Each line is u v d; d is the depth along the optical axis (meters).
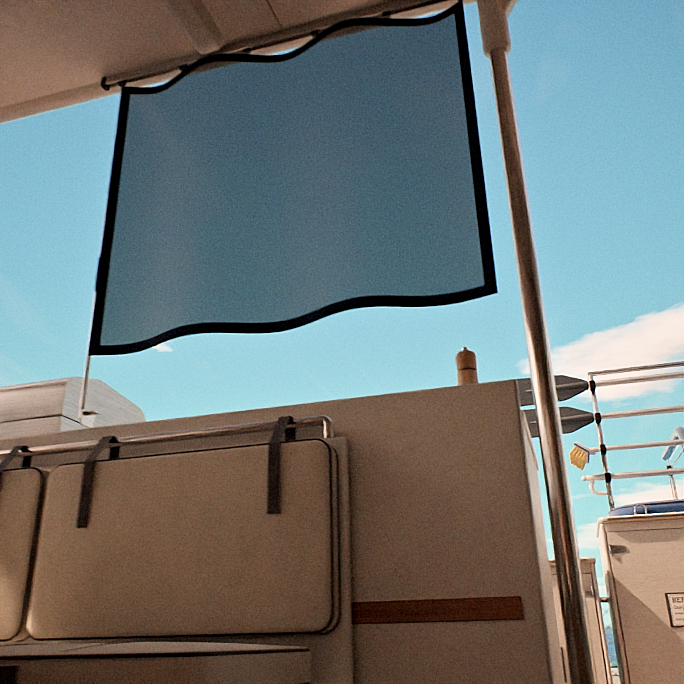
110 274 1.902
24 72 2.145
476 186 1.652
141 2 1.920
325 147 1.807
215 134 1.923
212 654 0.908
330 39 1.931
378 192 1.701
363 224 1.668
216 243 1.790
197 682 0.878
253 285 1.753
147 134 2.076
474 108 1.730
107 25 1.989
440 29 1.890
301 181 1.831
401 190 1.708
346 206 1.701
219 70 2.009
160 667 0.884
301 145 1.876
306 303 1.683
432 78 1.836
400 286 1.603
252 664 1.011
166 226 1.894
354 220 1.678
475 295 1.557
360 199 1.697
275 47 2.057
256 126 1.941
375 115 1.793
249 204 1.843
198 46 2.031
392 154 1.749
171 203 1.911
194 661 0.886
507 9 1.778
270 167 1.888
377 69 1.854
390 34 1.906
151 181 2.002
